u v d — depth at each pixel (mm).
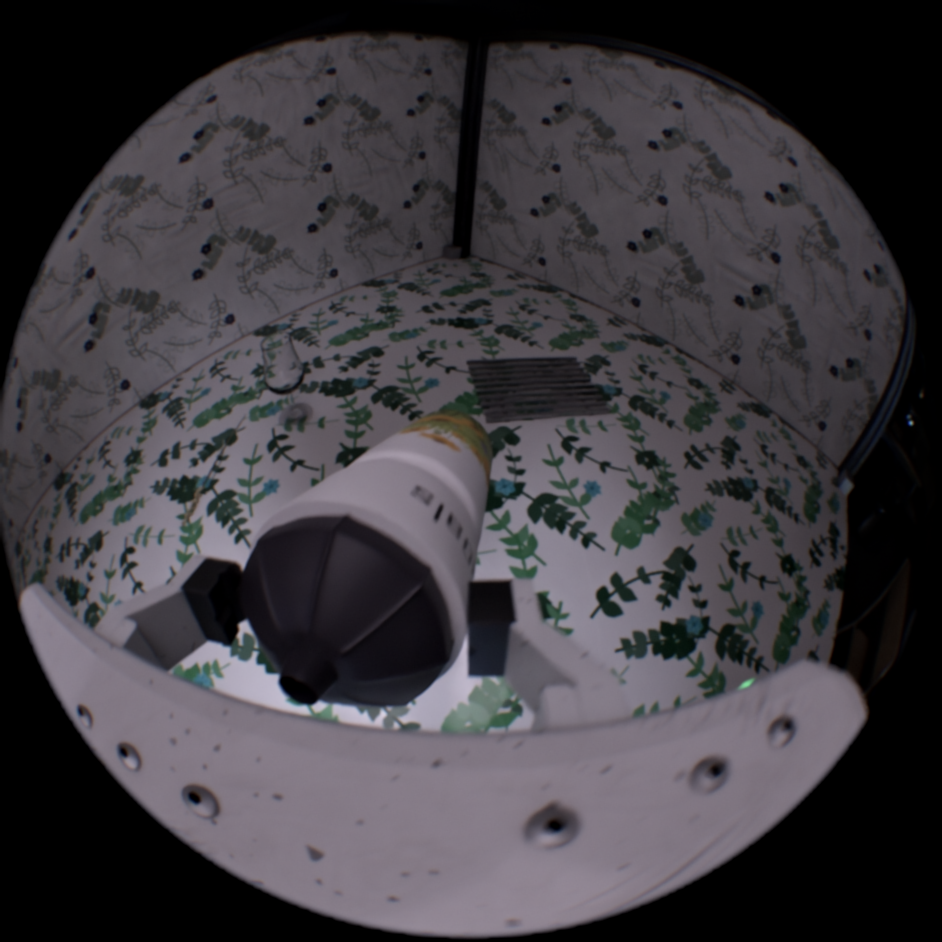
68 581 314
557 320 818
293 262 710
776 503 519
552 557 446
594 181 685
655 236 679
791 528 485
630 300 823
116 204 278
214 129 342
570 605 407
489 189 876
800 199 358
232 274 612
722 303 659
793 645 352
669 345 809
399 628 76
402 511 92
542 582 425
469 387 636
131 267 410
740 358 696
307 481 492
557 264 899
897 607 389
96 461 474
